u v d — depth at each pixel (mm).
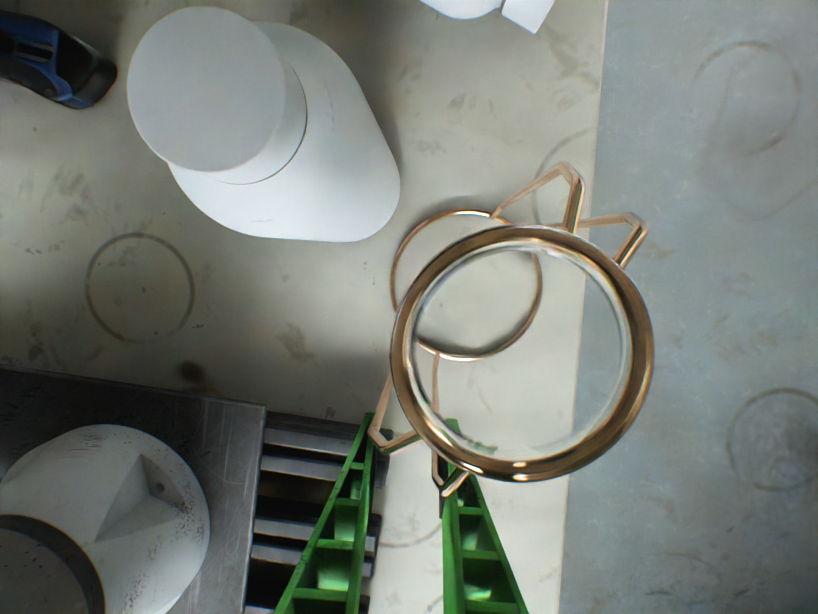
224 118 138
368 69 346
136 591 289
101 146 361
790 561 1124
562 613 1164
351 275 362
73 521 273
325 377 371
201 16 135
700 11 1013
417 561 383
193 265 367
